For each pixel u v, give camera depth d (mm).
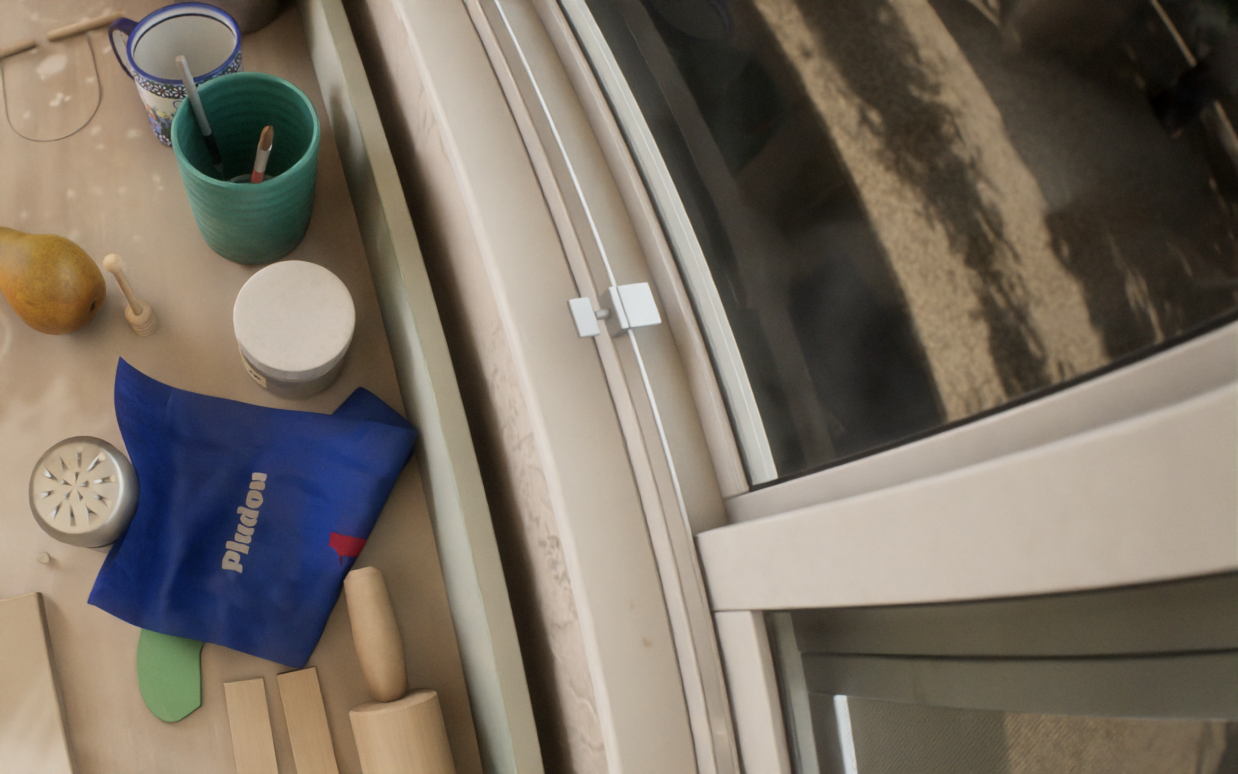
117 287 536
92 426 510
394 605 483
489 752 429
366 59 548
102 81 583
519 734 379
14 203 554
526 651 444
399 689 431
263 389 517
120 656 473
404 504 499
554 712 405
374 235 495
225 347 525
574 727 374
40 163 563
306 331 453
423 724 412
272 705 467
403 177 524
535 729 380
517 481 411
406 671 442
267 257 523
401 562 490
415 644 477
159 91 484
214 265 540
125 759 457
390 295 485
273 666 473
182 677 466
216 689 469
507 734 381
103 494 397
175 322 529
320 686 470
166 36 516
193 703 463
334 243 545
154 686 465
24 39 597
